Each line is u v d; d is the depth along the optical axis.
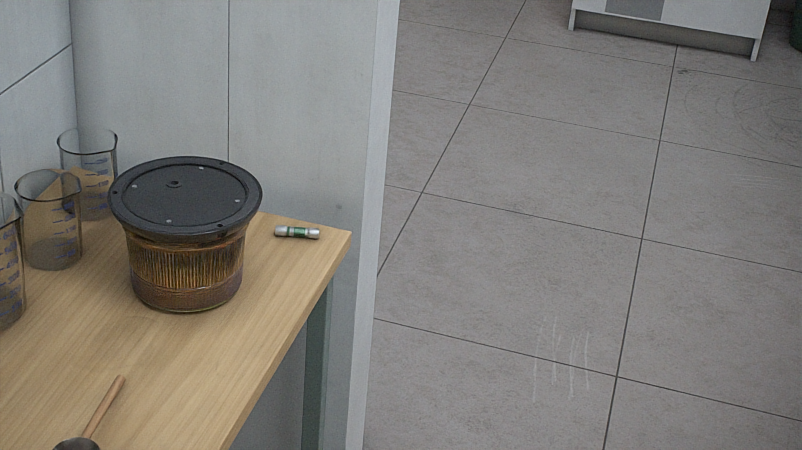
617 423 2.365
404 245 2.908
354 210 1.430
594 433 2.334
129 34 1.414
